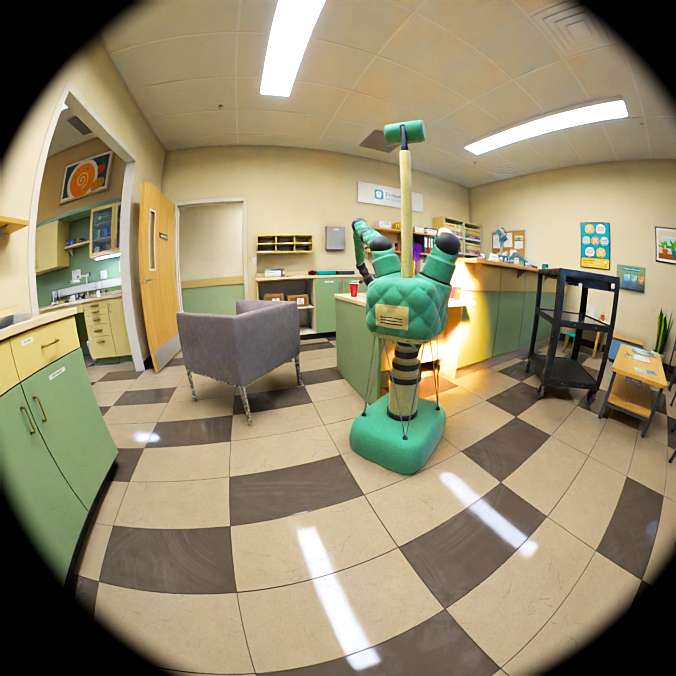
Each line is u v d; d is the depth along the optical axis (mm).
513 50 834
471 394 1785
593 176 2078
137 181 1667
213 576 444
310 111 2156
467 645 228
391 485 974
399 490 940
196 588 373
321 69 1436
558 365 1730
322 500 887
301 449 1225
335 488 960
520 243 3721
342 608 415
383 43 1099
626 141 1123
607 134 1244
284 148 2990
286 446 1241
